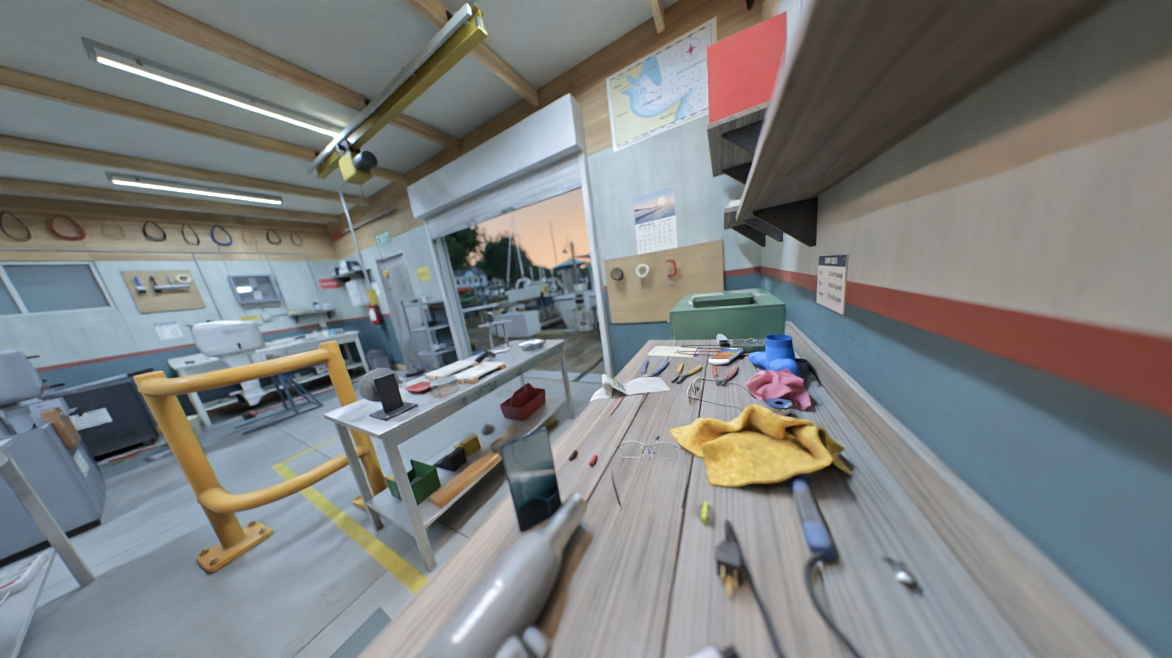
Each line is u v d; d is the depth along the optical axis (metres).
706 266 2.053
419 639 0.295
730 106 1.138
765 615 0.268
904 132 0.363
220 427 3.368
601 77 2.092
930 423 0.357
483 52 1.836
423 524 1.204
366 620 1.031
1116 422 0.186
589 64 2.110
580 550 0.367
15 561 1.604
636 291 2.375
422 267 3.856
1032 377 0.237
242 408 4.043
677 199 2.051
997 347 0.266
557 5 1.675
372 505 1.367
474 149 2.628
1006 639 0.235
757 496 0.409
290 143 2.593
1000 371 0.264
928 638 0.242
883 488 0.392
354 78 1.984
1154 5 0.165
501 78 2.037
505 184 2.707
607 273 2.466
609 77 2.063
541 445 0.402
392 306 4.660
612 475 0.457
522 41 1.884
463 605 0.266
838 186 0.617
